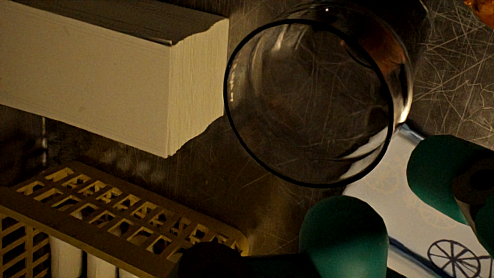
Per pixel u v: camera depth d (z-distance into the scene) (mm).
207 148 488
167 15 428
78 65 407
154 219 537
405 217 416
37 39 415
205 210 512
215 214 509
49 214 475
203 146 489
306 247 151
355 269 145
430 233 413
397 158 401
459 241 406
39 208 480
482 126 380
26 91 437
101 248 447
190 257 130
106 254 443
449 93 382
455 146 175
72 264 570
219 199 501
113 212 496
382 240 149
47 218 470
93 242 452
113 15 409
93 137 542
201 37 402
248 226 497
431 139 184
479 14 317
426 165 177
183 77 394
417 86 390
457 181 164
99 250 445
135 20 405
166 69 375
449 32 369
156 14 429
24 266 569
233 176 486
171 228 531
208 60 422
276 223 482
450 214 170
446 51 374
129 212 500
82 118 422
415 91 392
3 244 567
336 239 145
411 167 183
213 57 428
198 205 514
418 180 180
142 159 525
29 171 566
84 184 529
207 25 416
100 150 544
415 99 394
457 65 374
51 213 477
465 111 382
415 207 408
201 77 417
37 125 555
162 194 528
